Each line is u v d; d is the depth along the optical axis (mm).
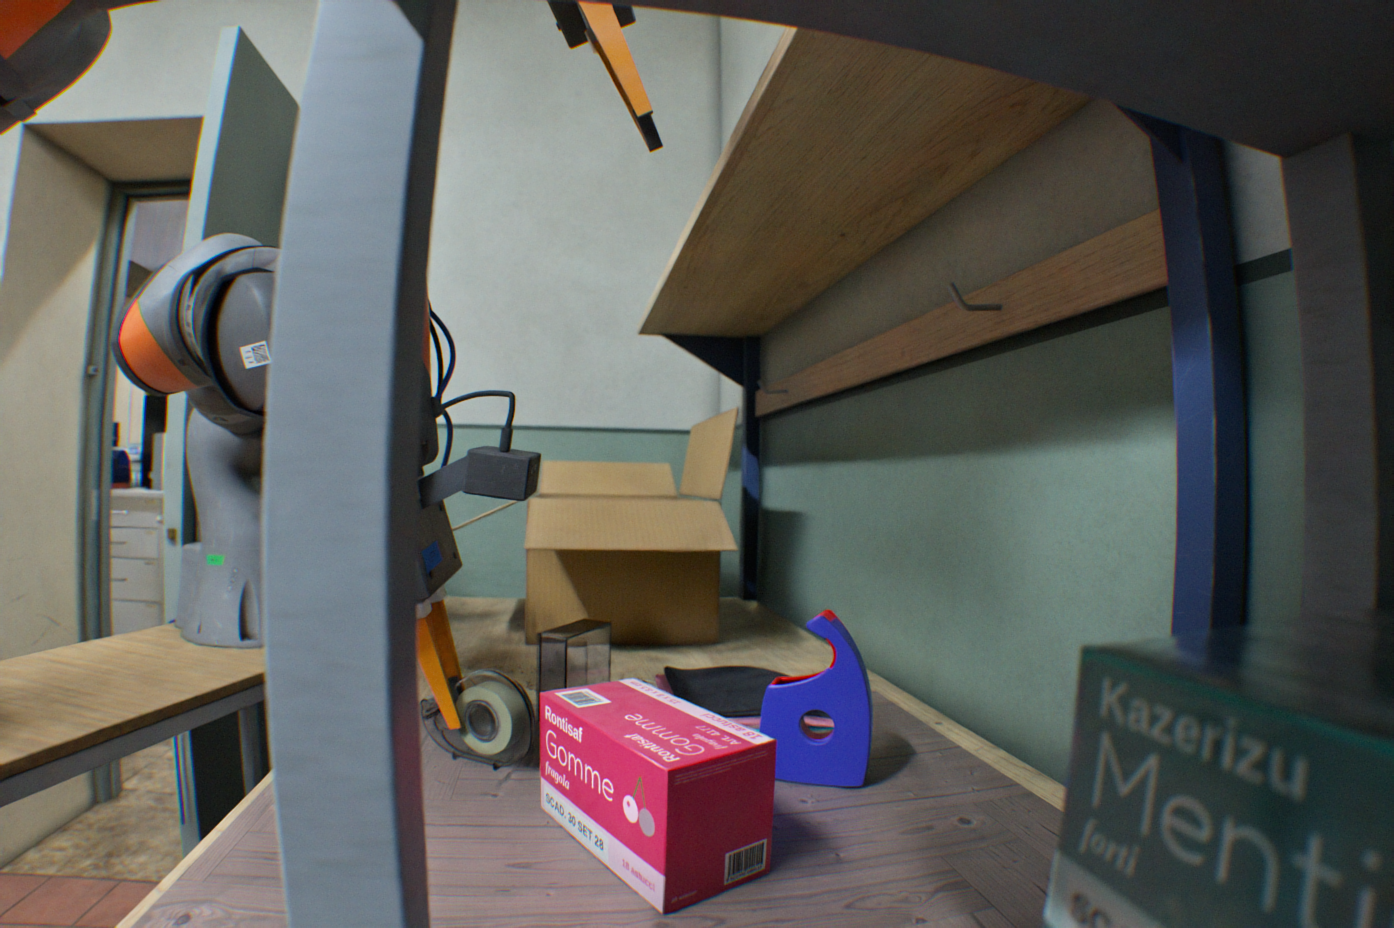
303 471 162
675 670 734
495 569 1676
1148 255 386
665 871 326
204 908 289
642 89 388
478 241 1691
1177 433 349
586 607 946
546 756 441
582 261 1729
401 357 171
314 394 163
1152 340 408
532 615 934
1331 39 177
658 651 922
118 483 3078
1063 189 492
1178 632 340
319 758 160
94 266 1877
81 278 1819
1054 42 206
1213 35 185
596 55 1751
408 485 184
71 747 571
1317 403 247
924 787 477
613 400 1731
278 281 162
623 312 1741
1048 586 516
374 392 165
